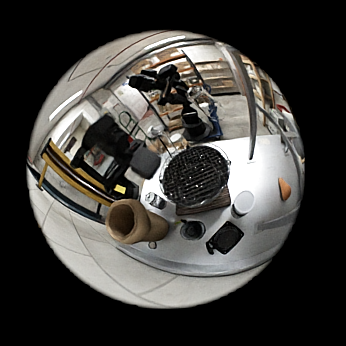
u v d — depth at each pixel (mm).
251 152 325
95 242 279
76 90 918
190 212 389
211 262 224
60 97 481
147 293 59
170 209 461
